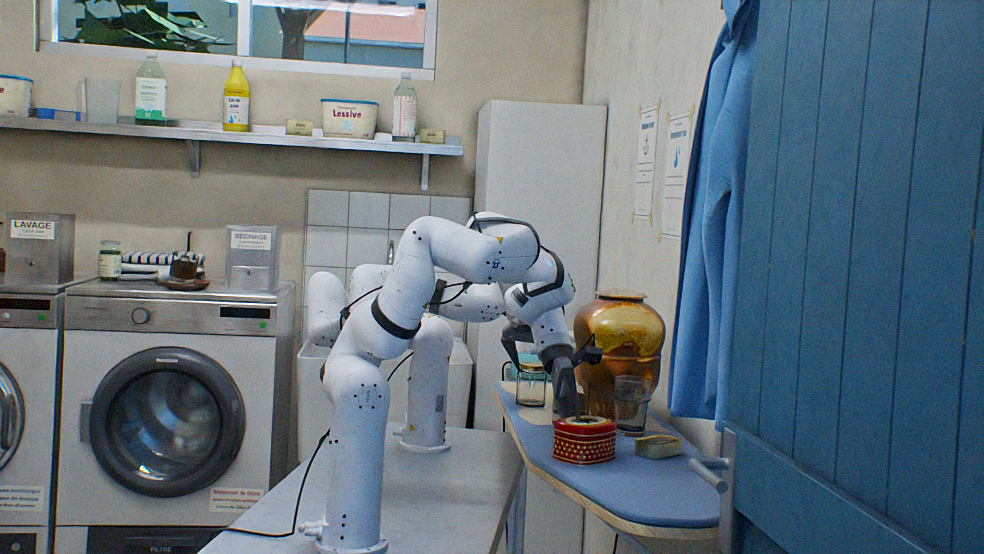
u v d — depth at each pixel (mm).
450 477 2226
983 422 967
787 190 1406
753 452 1438
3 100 3485
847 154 1243
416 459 2358
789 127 1411
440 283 2223
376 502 1750
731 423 1545
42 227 3164
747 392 1513
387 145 3538
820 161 1312
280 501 2004
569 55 3799
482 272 1754
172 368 3119
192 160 3698
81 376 3143
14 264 3166
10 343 3124
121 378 3104
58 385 3174
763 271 1473
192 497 3190
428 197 3793
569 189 3328
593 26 3663
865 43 1217
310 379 3220
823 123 1310
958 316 1010
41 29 3719
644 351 2278
